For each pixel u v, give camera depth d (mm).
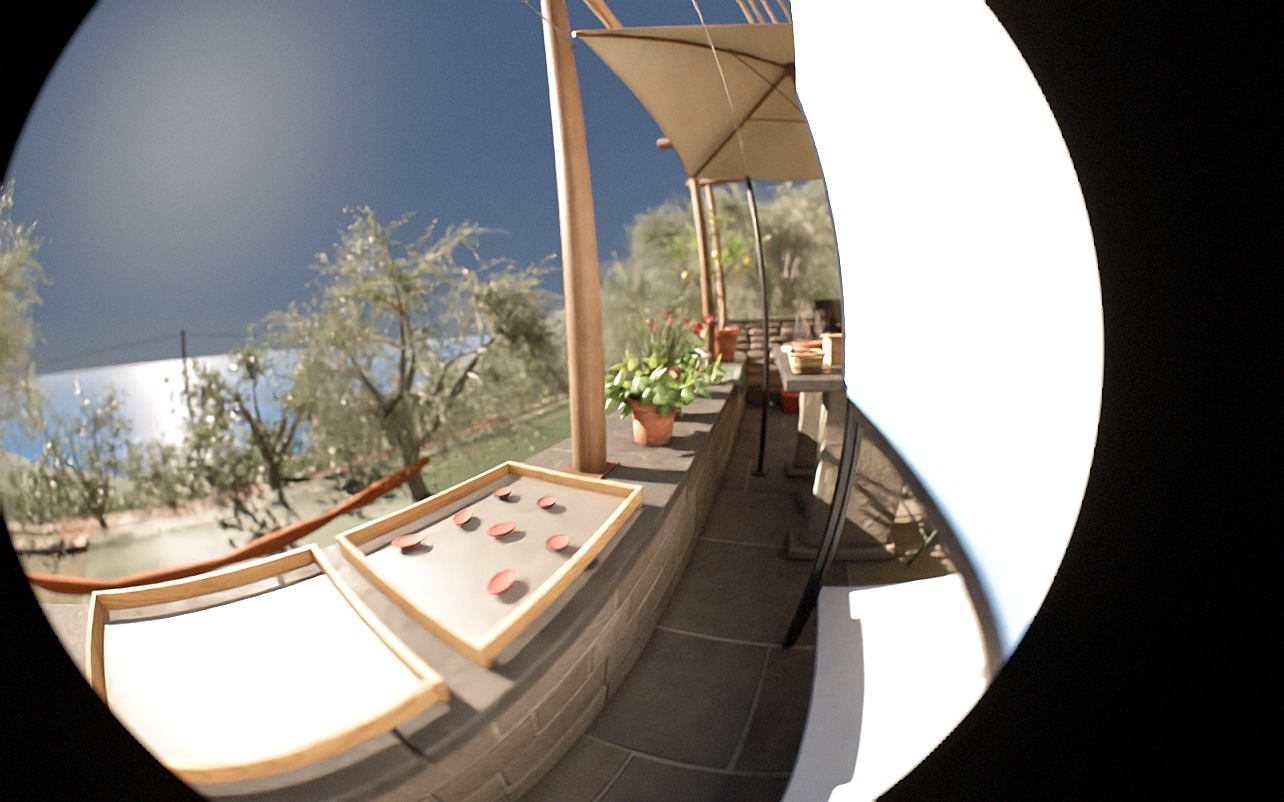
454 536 586
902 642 235
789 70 1093
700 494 1131
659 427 1007
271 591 342
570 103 807
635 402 1016
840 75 249
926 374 197
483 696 238
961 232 112
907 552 652
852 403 528
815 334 2968
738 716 395
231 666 160
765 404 1738
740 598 845
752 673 521
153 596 175
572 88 806
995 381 81
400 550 527
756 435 2418
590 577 454
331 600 348
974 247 98
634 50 1023
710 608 840
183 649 135
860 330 436
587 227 828
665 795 223
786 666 494
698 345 1607
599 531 517
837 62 237
